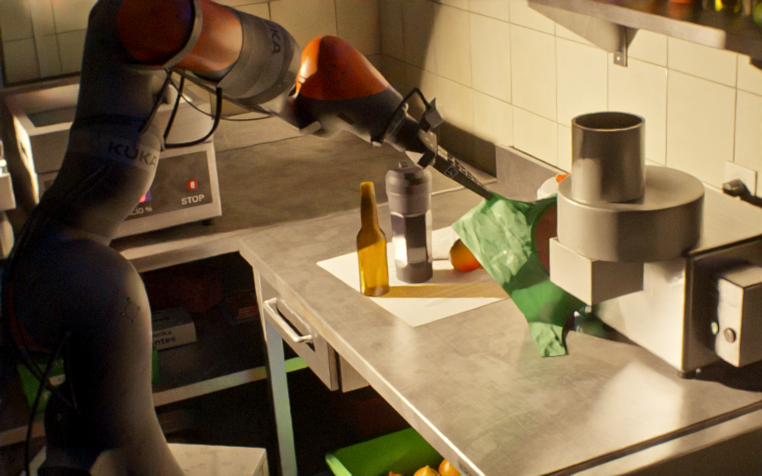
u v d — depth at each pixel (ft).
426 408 6.211
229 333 10.029
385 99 6.538
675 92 7.388
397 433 9.582
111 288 5.361
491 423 6.019
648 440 5.761
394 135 6.637
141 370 5.592
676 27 5.933
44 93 9.608
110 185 5.481
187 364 9.525
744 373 6.316
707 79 7.082
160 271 10.535
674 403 6.072
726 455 5.764
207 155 8.862
